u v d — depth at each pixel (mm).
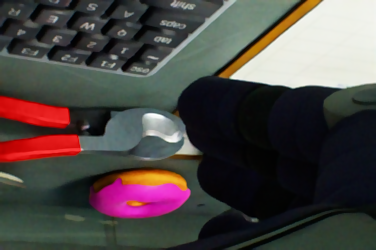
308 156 104
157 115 583
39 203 804
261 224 66
